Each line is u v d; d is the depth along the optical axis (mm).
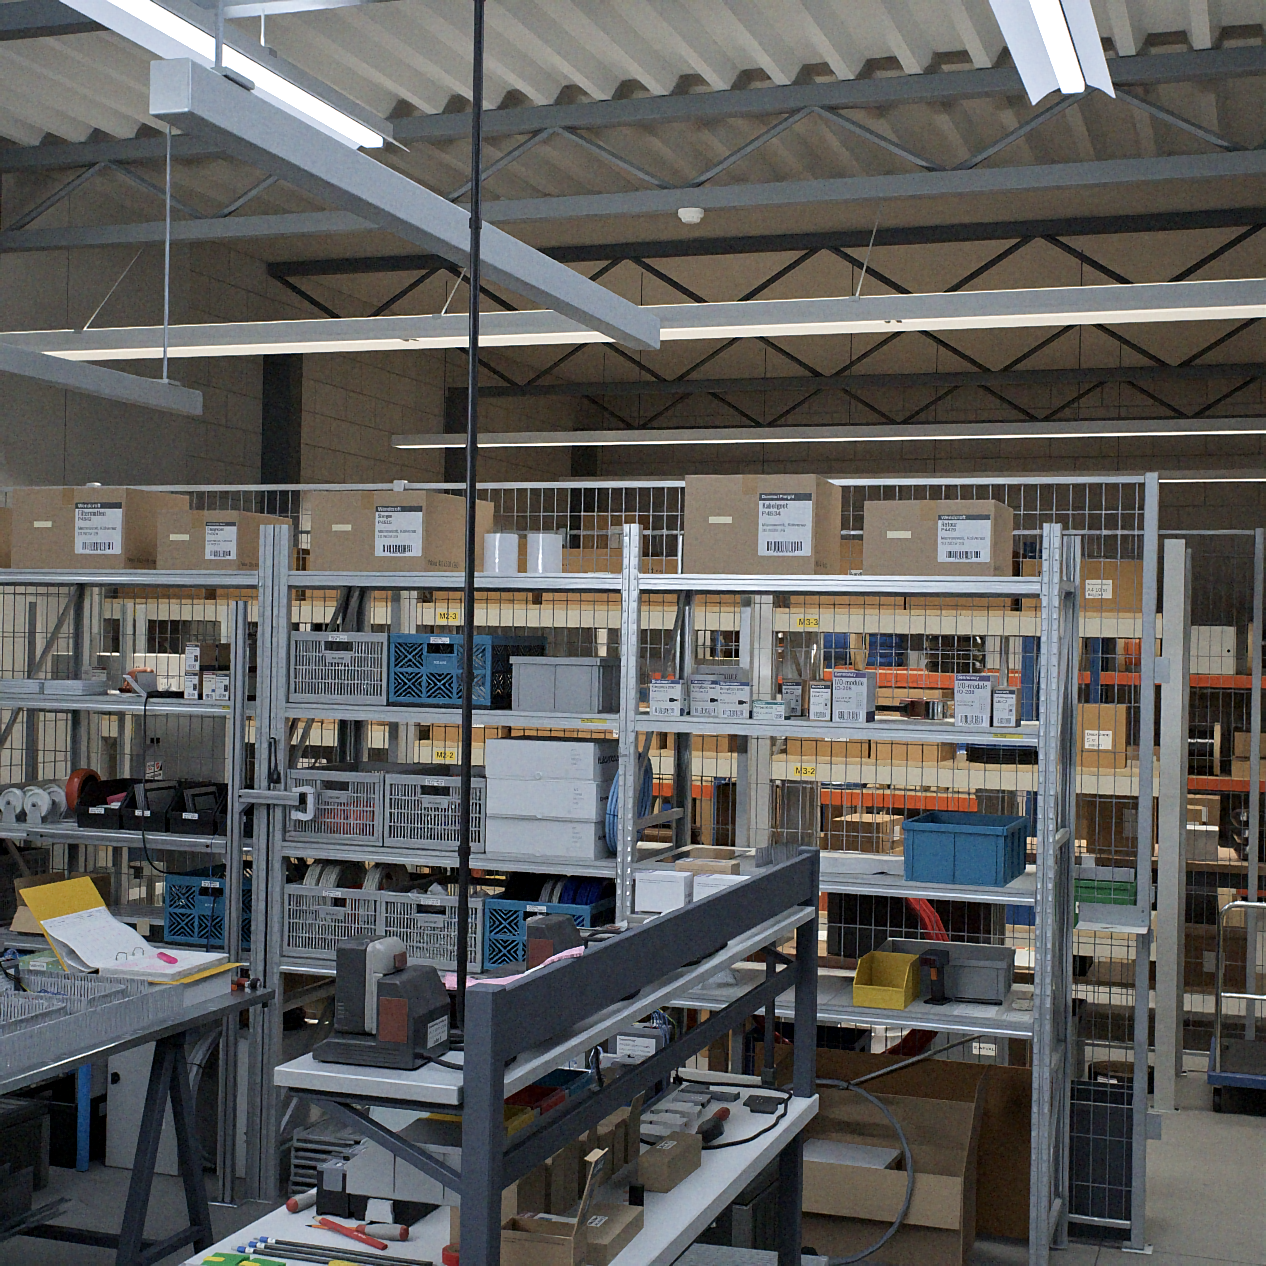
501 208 7444
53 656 7171
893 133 7689
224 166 8681
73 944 4779
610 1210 2930
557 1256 2561
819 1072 5981
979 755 7704
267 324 7293
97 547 6208
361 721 6499
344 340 7097
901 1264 5468
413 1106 2262
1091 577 7548
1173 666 7353
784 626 7887
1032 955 6278
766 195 7077
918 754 7745
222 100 2374
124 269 9320
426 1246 2844
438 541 5881
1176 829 7344
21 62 6987
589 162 8424
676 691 5557
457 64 7043
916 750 7749
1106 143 8089
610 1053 3874
